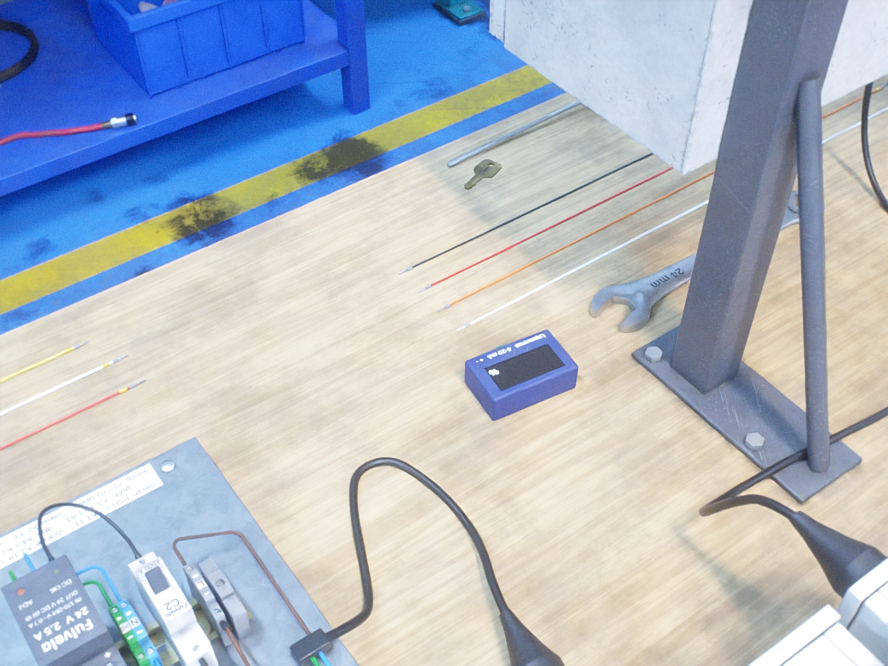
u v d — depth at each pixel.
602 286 0.973
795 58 0.646
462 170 1.089
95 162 2.501
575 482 0.824
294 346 0.922
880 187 1.070
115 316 0.947
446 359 0.912
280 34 2.464
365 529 0.795
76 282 2.223
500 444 0.850
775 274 0.983
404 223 1.033
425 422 0.865
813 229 0.714
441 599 0.756
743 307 0.818
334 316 0.947
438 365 0.907
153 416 0.870
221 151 2.529
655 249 1.007
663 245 1.011
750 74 0.680
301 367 0.906
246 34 2.410
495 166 1.090
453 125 2.599
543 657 0.688
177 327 0.938
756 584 0.763
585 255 1.001
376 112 2.636
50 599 0.617
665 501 0.812
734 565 0.774
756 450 0.838
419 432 0.858
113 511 0.780
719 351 0.842
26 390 0.889
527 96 2.683
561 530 0.795
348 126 2.597
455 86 2.713
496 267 0.990
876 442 0.851
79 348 0.921
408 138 2.563
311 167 2.486
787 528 0.796
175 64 2.349
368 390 0.888
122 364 0.908
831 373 0.901
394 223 1.033
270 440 0.853
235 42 2.406
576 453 0.843
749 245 0.761
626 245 1.011
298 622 0.719
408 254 1.003
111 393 0.886
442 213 1.043
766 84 0.672
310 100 2.672
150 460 0.812
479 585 0.763
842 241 1.014
